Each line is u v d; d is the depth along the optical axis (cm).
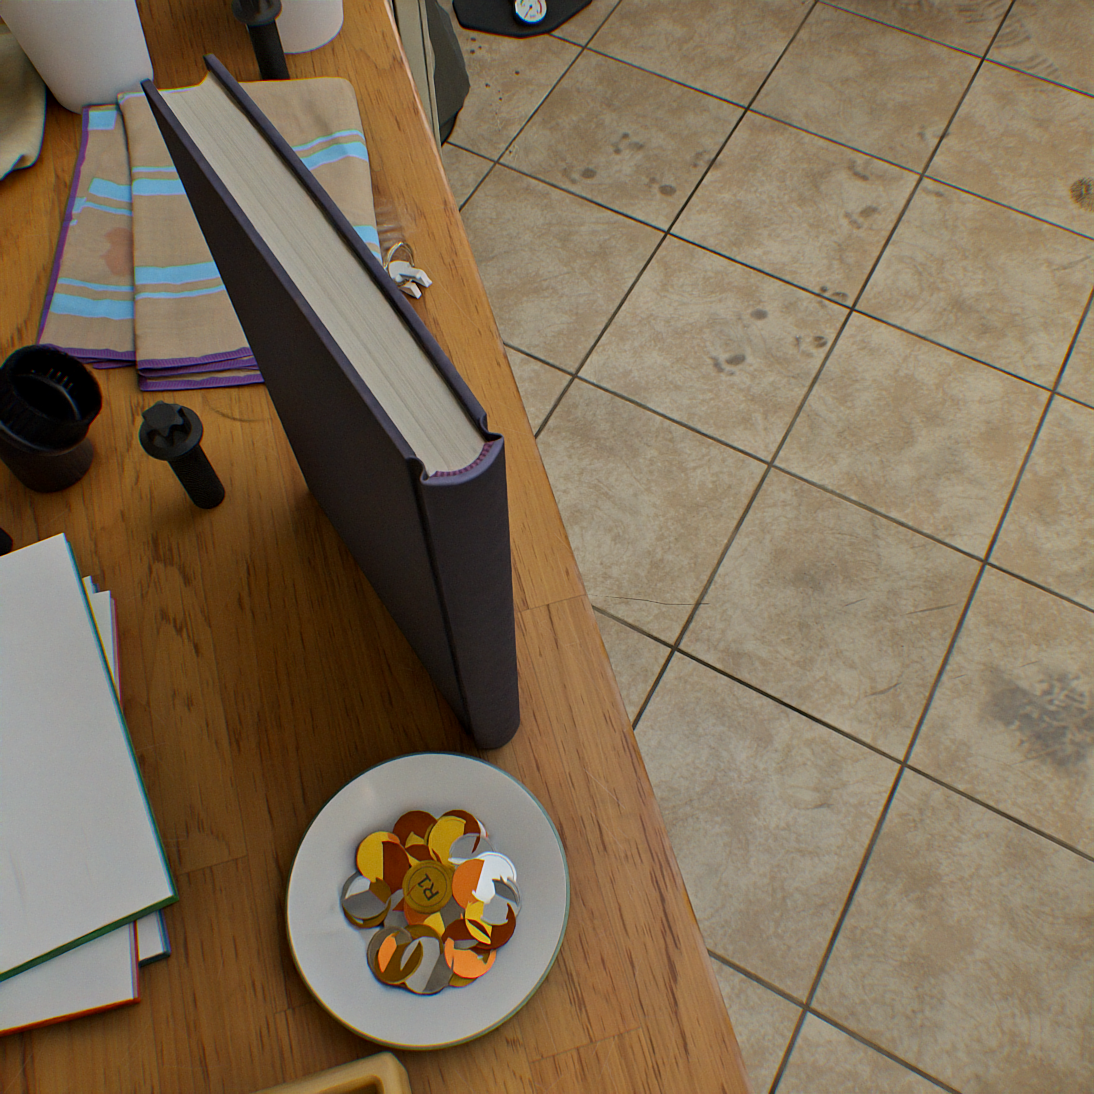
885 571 144.6
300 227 27.0
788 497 149.8
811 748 133.8
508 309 164.5
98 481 50.2
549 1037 39.6
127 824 40.4
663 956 40.8
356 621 47.0
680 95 185.2
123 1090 38.8
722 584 143.8
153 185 56.8
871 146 179.8
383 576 41.1
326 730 44.8
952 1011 120.3
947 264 168.4
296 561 48.3
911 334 162.6
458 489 23.6
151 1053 39.4
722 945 123.5
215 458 50.7
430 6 189.7
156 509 49.5
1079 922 124.5
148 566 48.2
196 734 44.7
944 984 121.6
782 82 186.6
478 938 39.6
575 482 150.9
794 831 129.2
